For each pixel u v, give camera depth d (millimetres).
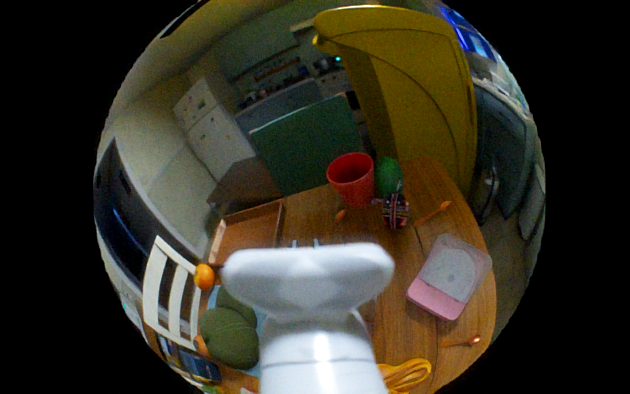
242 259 80
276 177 811
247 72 1933
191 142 1846
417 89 534
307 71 1903
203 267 404
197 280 372
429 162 443
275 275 74
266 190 1240
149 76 561
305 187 844
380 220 391
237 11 710
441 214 328
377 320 241
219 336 208
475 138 613
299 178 812
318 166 785
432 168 424
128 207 1257
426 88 508
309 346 61
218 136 1853
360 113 1825
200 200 1972
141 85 519
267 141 709
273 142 711
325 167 788
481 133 755
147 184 1101
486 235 737
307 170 792
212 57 1586
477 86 533
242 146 1983
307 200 528
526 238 327
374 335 220
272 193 1185
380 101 724
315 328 74
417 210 365
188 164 1843
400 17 276
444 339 140
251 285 73
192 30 499
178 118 1540
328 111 646
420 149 728
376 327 231
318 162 774
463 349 81
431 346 146
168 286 1545
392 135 714
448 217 314
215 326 225
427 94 540
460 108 534
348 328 77
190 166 1879
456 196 334
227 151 2009
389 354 176
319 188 544
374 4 1028
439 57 383
